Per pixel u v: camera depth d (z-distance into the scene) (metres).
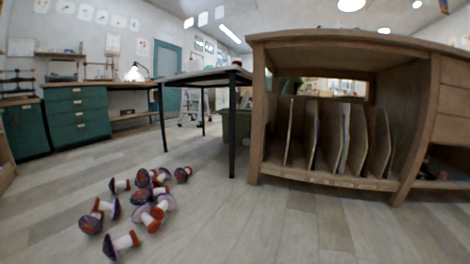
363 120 0.483
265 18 2.908
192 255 0.310
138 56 2.093
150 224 0.360
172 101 3.119
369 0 1.207
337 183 0.508
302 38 0.476
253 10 2.550
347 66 0.723
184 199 0.602
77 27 0.955
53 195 0.322
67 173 0.543
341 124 0.529
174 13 2.545
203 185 0.736
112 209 0.380
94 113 1.149
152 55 2.367
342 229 0.340
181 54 3.129
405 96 0.379
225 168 0.947
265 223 0.459
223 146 1.394
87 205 0.383
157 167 0.894
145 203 0.462
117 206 0.390
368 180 0.421
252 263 0.288
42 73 0.691
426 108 0.221
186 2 2.189
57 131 0.741
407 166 0.301
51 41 0.689
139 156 1.038
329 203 0.506
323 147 0.799
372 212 0.356
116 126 1.890
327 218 0.420
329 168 0.598
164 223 0.431
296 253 0.300
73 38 0.961
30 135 0.465
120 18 1.528
